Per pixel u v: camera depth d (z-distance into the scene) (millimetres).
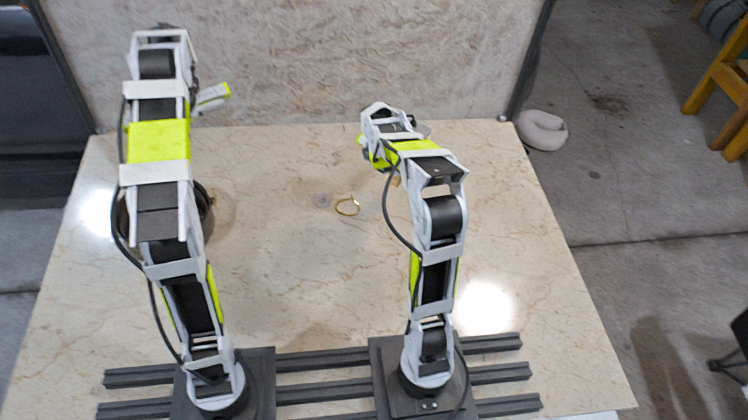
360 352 987
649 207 2459
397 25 1230
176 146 619
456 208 684
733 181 2621
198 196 1191
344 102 1396
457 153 1405
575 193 2484
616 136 2786
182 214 583
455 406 907
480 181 1342
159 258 620
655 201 2488
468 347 1005
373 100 1403
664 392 1862
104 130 1346
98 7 1100
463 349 1001
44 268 2014
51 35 1119
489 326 1071
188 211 599
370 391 935
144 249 612
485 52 1325
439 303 795
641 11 3733
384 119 930
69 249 1120
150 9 1119
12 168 1773
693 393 1867
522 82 1401
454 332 1017
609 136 2781
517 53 1340
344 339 1030
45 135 1667
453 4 1205
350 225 1218
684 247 2313
